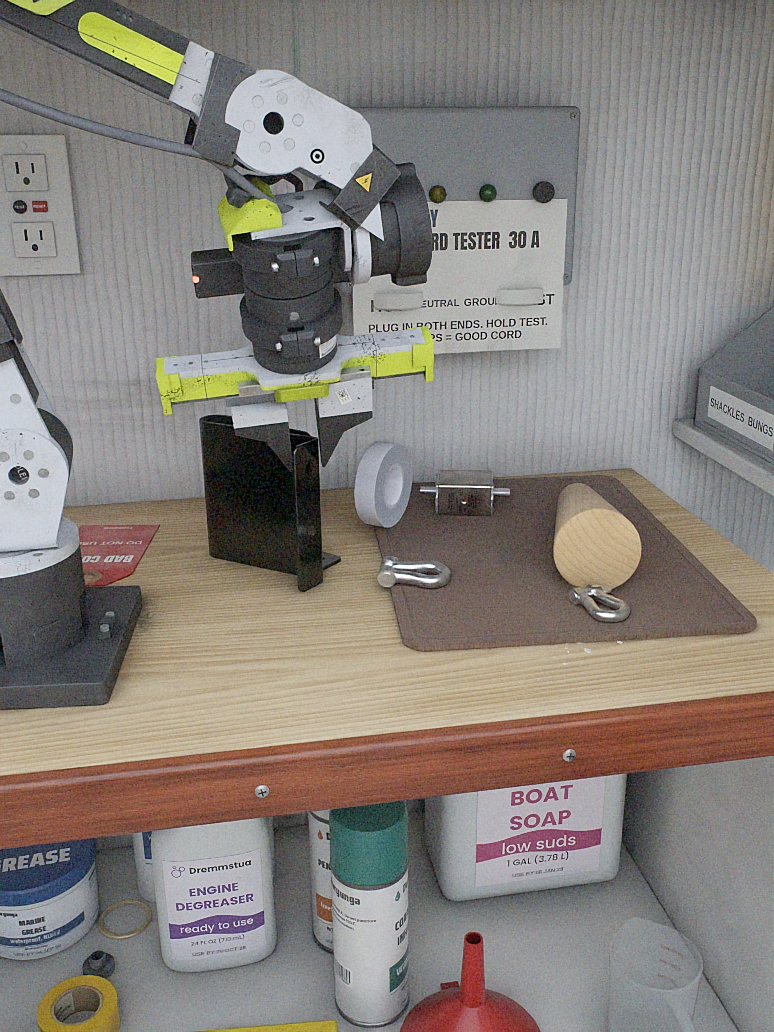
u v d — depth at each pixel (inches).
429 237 24.31
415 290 34.76
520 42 34.89
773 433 34.15
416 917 38.80
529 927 38.25
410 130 32.97
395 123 32.81
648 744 23.78
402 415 38.70
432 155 33.36
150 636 27.57
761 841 31.46
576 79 35.64
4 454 23.53
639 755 23.85
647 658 26.13
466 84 35.04
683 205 37.88
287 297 24.50
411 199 24.09
